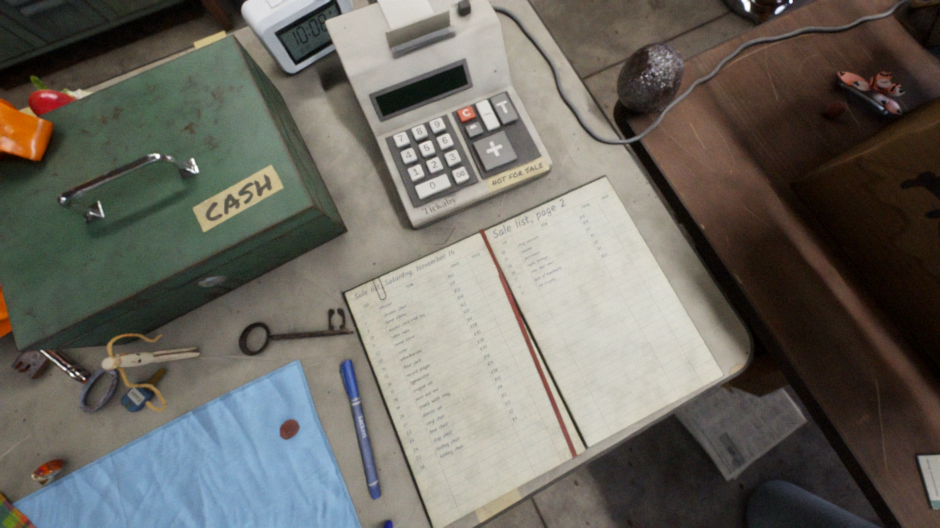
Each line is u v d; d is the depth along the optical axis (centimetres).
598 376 33.6
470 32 34.7
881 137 34.8
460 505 30.8
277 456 32.9
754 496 96.9
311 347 35.3
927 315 33.8
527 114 37.8
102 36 125.2
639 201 39.0
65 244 28.3
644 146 40.5
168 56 43.0
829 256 37.6
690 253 37.6
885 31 44.3
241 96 31.4
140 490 32.3
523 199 39.0
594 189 38.0
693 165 40.0
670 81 34.2
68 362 34.0
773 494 93.7
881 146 30.9
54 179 29.6
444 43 34.5
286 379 34.5
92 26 120.3
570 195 37.8
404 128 37.1
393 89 35.0
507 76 37.8
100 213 28.7
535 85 42.3
